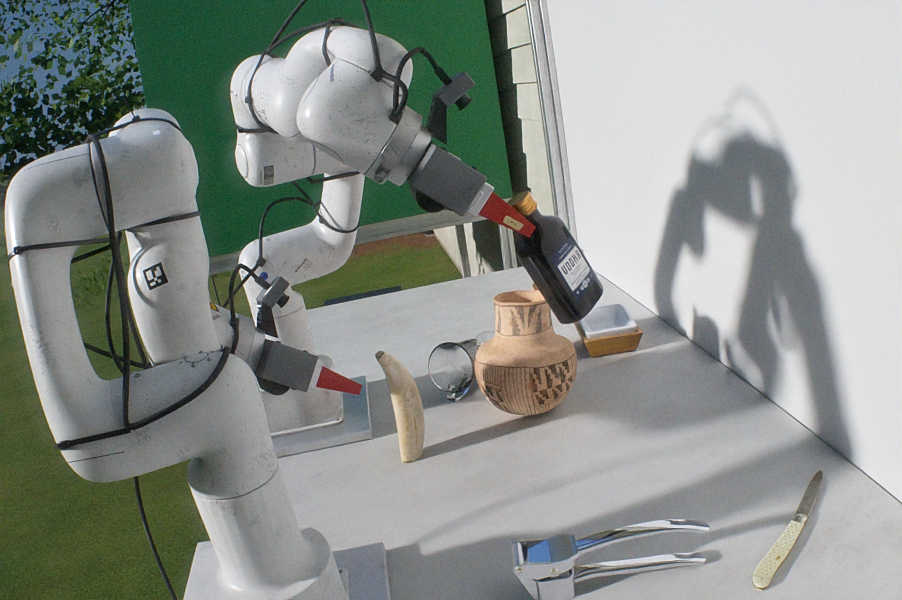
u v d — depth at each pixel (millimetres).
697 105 925
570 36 1375
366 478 872
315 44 644
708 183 948
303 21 1982
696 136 951
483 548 703
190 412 489
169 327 627
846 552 578
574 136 1503
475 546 708
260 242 926
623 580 619
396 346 1306
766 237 824
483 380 932
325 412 1004
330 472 898
